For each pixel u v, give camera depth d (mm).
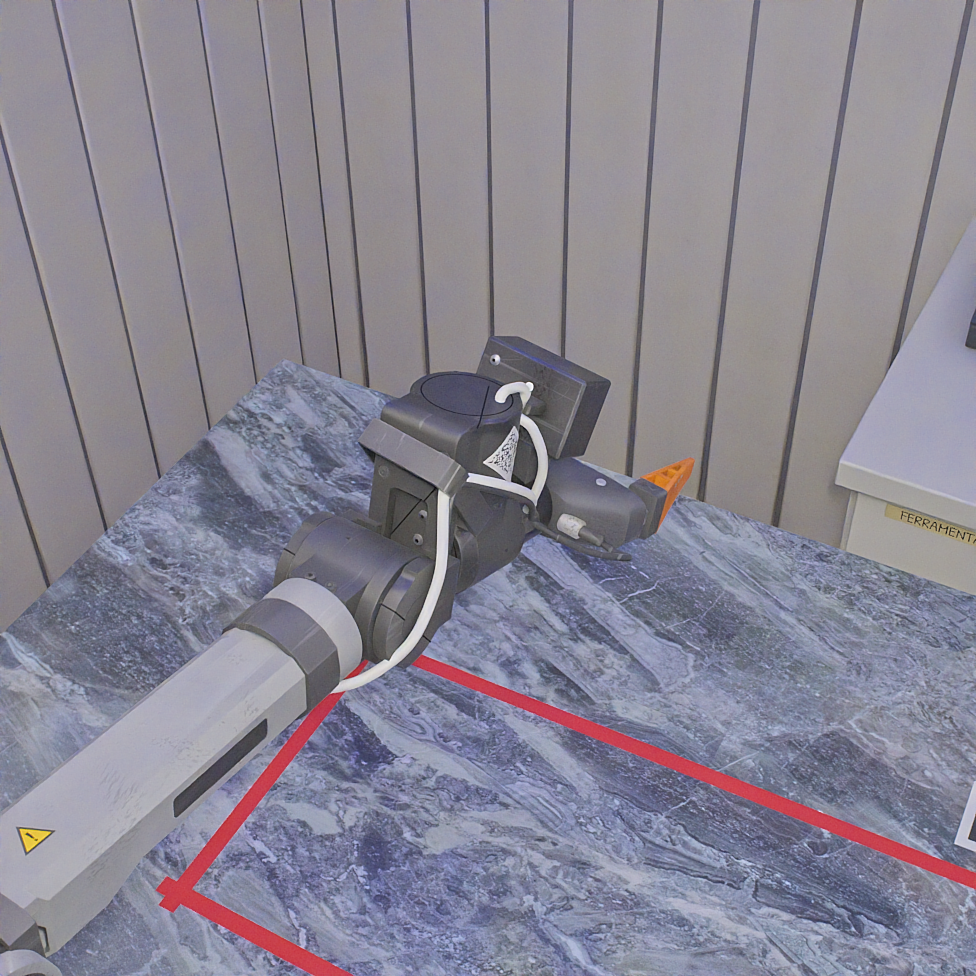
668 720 1136
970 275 1530
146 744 628
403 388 2368
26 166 1626
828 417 1985
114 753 623
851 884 1029
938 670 1167
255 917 1018
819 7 1637
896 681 1160
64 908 580
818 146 1744
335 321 2351
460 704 1151
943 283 1520
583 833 1063
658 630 1203
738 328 1967
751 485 2130
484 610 1222
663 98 1806
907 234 1757
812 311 1899
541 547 1274
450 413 746
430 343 2274
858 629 1200
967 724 1128
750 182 1819
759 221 1848
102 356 1854
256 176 2027
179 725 638
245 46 1910
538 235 2036
